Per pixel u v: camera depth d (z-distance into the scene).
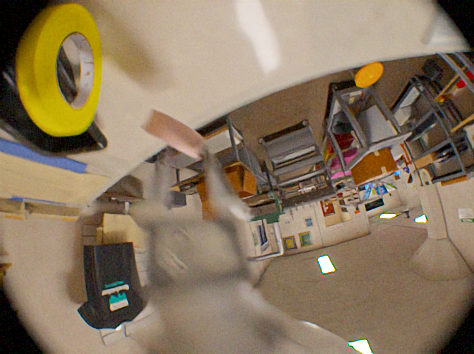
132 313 0.733
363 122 1.693
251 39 0.150
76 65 0.096
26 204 0.354
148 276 0.056
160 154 1.695
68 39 0.063
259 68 0.200
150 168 1.757
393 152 1.393
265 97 1.332
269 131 1.949
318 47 0.166
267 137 2.093
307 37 0.149
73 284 0.565
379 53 0.158
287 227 5.879
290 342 0.053
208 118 0.296
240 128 1.765
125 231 1.086
